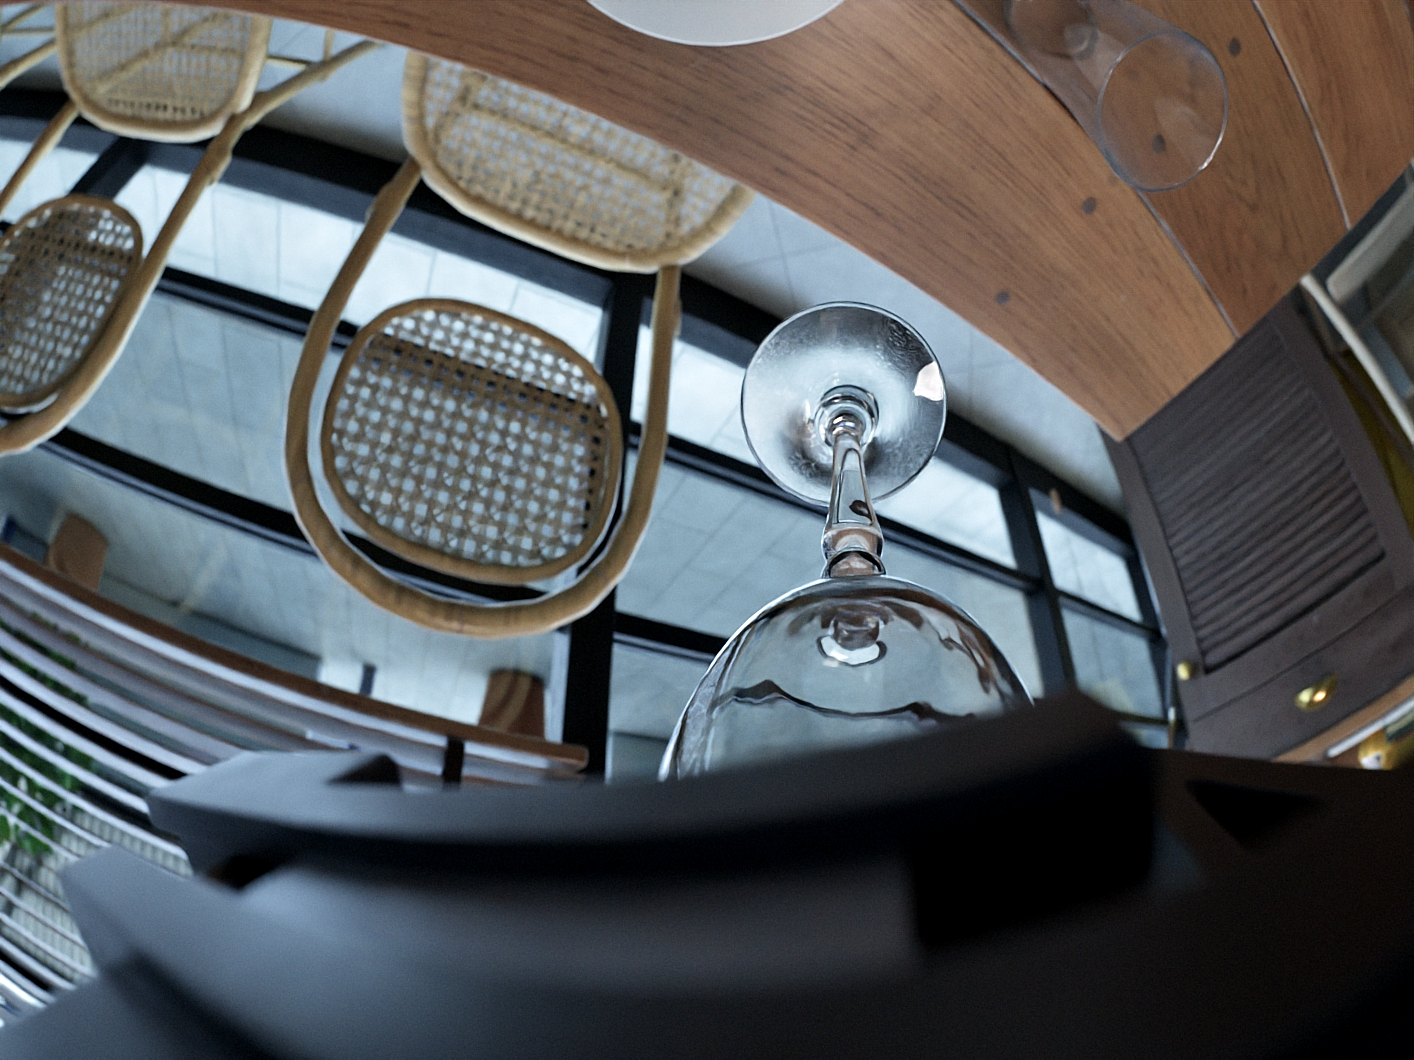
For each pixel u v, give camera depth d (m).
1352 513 0.739
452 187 0.603
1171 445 1.199
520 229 0.654
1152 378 0.426
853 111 0.287
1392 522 0.645
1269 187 0.272
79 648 0.351
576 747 0.602
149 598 2.436
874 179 0.319
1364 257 0.675
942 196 0.324
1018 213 0.328
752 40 0.243
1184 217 0.308
